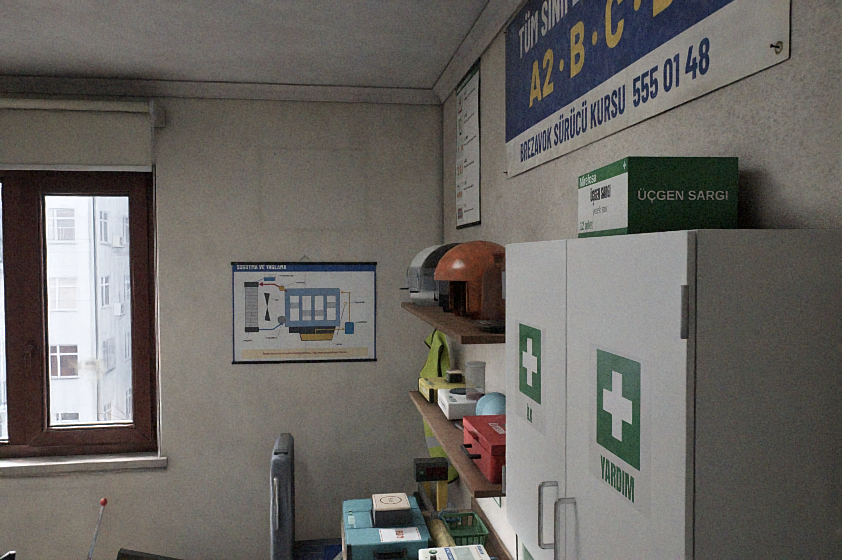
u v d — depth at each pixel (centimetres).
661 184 95.2
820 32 84.1
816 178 85.1
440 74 311.7
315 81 323.0
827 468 78.9
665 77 120.9
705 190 95.7
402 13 233.6
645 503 85.8
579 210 118.1
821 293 78.0
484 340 156.6
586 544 105.4
